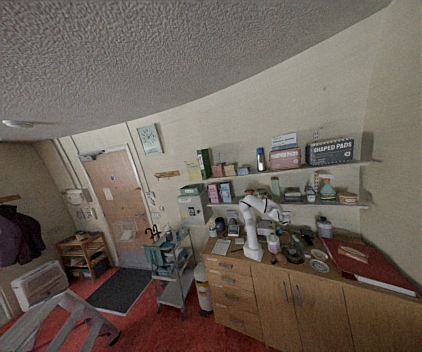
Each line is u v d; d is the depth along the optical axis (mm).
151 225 2241
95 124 1867
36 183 2601
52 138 2390
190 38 761
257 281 1224
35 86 1039
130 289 2258
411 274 969
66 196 2569
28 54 795
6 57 816
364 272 984
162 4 609
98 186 2435
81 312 1546
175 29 704
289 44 1008
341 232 1352
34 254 2432
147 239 2379
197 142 1608
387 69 963
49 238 2675
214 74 1097
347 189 1253
